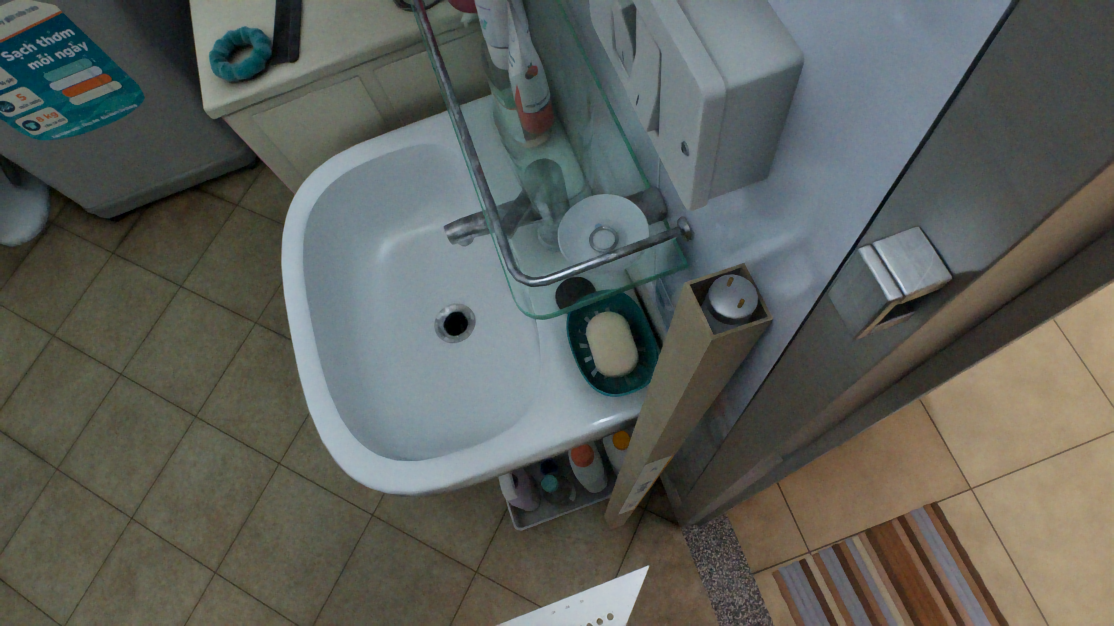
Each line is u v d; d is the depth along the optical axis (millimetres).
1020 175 133
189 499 1613
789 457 520
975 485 1393
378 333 925
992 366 1480
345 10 807
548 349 739
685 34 206
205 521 1587
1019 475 1389
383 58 805
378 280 958
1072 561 1315
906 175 172
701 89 199
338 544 1525
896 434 1454
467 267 952
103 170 1755
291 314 799
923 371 274
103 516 1626
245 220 1906
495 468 700
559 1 545
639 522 1457
